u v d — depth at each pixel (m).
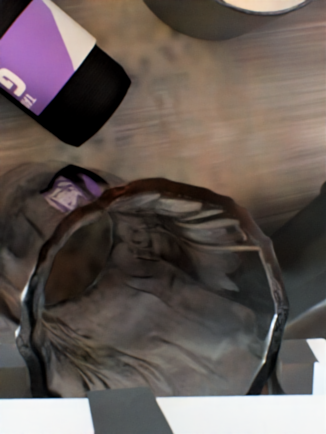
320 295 0.300
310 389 0.161
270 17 0.310
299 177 0.391
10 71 0.294
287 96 0.385
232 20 0.316
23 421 0.116
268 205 0.386
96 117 0.305
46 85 0.295
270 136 0.383
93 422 0.109
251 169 0.381
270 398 0.125
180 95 0.363
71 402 0.124
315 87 0.390
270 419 0.117
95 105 0.302
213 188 0.374
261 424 0.115
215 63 0.369
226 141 0.375
